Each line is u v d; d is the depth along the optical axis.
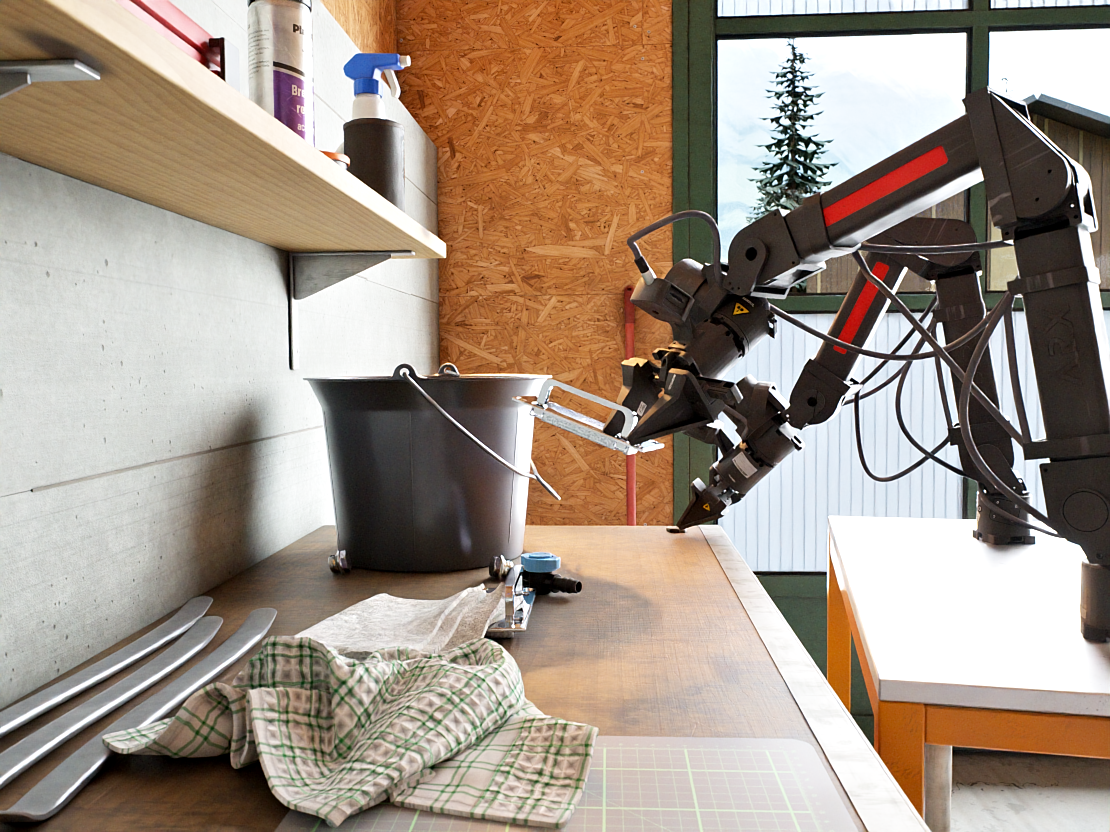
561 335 2.449
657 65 2.403
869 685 0.753
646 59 2.404
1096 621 0.756
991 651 0.729
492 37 2.425
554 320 2.448
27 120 0.598
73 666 0.779
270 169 0.753
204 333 1.037
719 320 0.957
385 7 2.320
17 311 0.709
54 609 0.753
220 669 0.749
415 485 1.098
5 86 0.489
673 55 2.393
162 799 0.537
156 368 0.926
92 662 0.787
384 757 0.533
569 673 0.749
